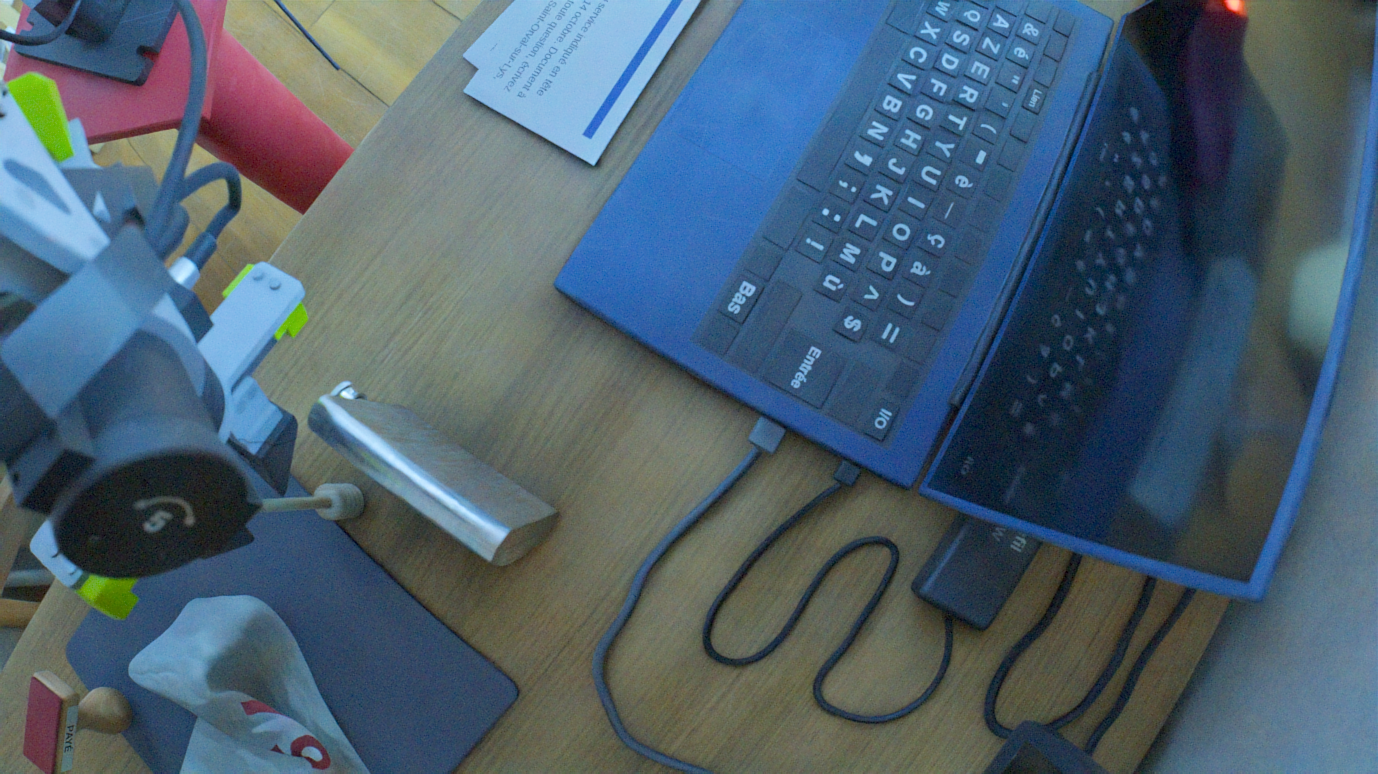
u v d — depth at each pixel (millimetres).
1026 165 429
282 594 330
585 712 311
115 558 131
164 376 158
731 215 422
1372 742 170
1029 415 308
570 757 298
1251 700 259
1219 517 181
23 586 548
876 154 434
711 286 404
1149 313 278
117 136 445
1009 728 297
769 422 373
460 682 313
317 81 1321
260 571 335
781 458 375
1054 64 458
